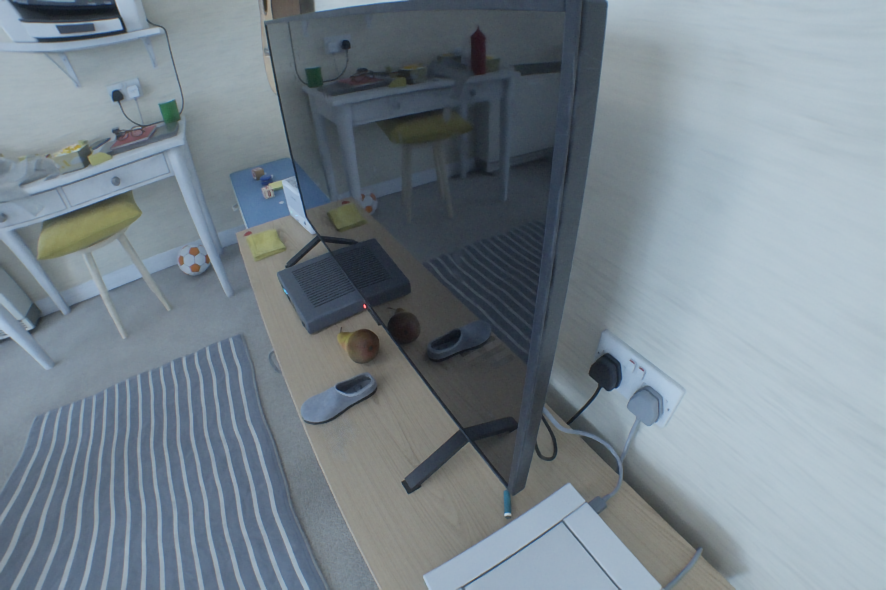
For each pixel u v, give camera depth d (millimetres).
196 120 1683
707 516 501
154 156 1266
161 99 1542
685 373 472
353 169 599
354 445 653
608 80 421
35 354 1289
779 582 415
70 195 1143
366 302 834
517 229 303
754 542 435
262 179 1675
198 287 1787
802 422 346
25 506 913
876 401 279
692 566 457
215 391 1290
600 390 634
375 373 780
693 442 492
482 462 625
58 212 1143
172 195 1785
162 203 1773
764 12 260
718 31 298
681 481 531
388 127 436
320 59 561
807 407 338
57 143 1364
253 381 1324
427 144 375
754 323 370
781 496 386
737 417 419
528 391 371
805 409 340
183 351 1450
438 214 408
